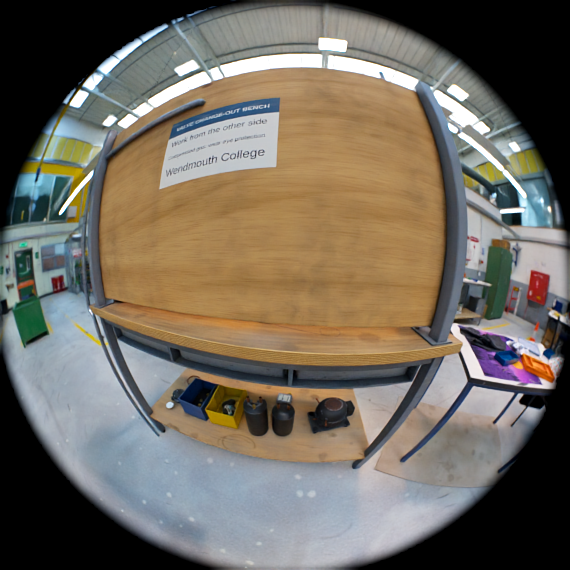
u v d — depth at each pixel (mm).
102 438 313
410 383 1073
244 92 209
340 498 330
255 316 335
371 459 527
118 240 336
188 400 710
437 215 239
